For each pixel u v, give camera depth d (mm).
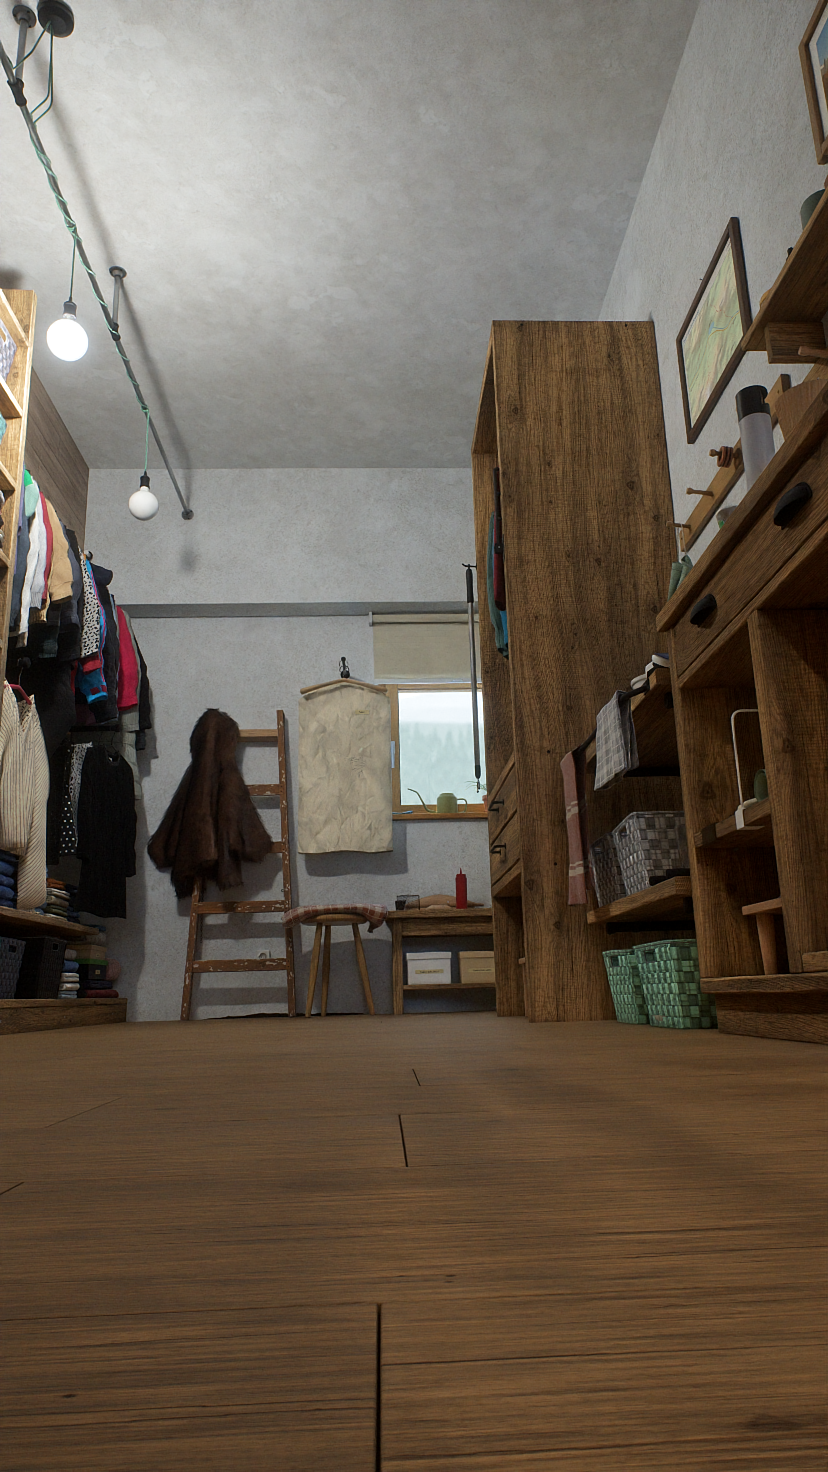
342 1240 358
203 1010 4693
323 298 3988
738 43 2543
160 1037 2470
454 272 3866
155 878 4842
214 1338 258
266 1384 226
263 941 4789
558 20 2874
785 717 1503
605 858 2590
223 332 4173
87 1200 445
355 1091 916
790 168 2243
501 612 3584
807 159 2156
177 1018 4678
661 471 3192
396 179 3417
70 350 3082
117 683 4436
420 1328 261
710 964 1817
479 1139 593
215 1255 342
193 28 2865
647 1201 407
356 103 3121
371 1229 373
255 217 3564
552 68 3023
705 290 2797
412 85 3065
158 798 4946
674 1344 244
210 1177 494
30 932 3958
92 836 4072
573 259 3817
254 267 3808
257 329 4161
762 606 1540
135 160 3307
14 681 3821
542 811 2882
